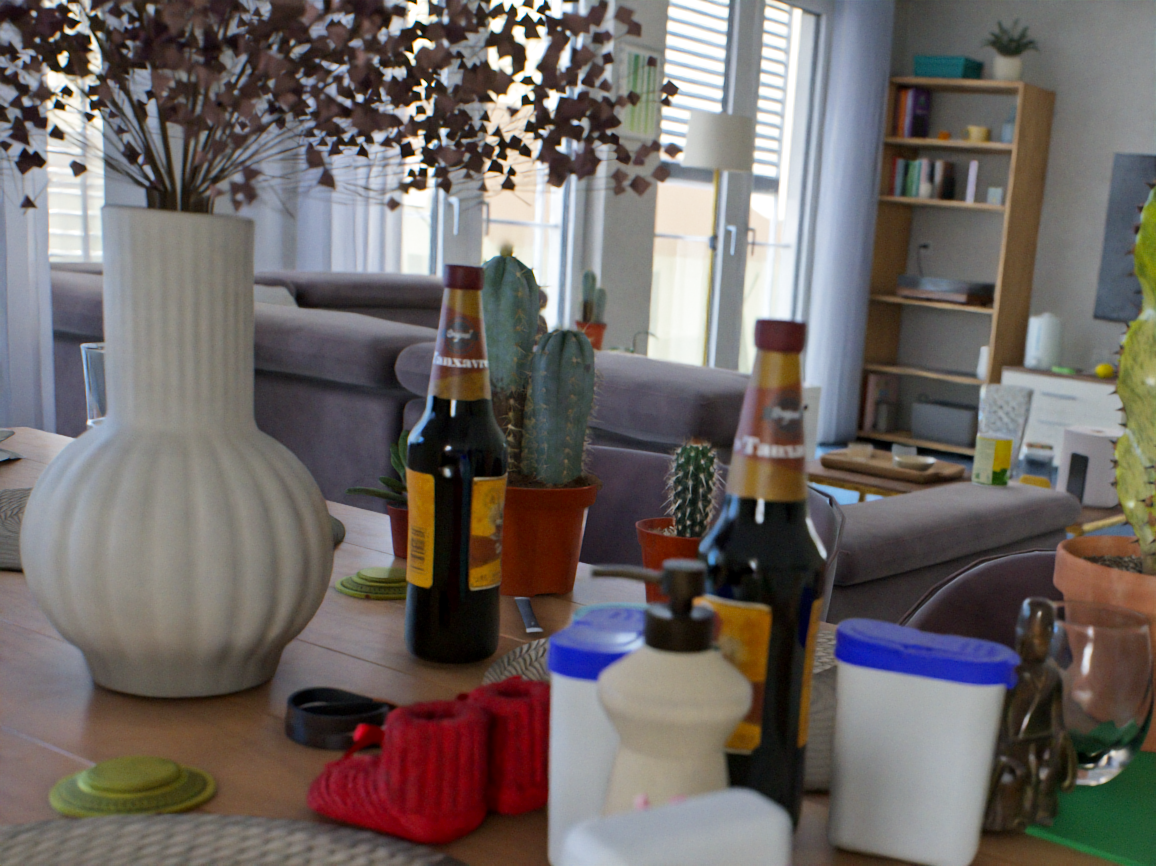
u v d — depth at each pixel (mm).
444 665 1062
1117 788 936
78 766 821
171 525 879
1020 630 841
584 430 1262
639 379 2508
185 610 892
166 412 903
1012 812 846
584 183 6450
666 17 6525
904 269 8389
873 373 8336
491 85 838
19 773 804
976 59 8025
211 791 796
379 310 4633
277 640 951
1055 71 7812
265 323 2938
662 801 653
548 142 884
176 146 2712
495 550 1055
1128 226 7668
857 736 786
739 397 2510
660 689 639
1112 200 7689
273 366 2951
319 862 725
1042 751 851
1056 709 865
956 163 8181
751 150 6275
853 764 790
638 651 659
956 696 767
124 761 798
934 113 8200
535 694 824
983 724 771
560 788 730
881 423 8325
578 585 1328
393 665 1051
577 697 714
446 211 5809
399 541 1354
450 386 1017
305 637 1096
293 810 791
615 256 6565
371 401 2855
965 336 8319
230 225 898
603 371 2550
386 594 1222
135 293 886
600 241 6473
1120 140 7694
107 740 862
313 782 790
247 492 908
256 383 3012
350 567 1312
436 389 1020
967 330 8307
